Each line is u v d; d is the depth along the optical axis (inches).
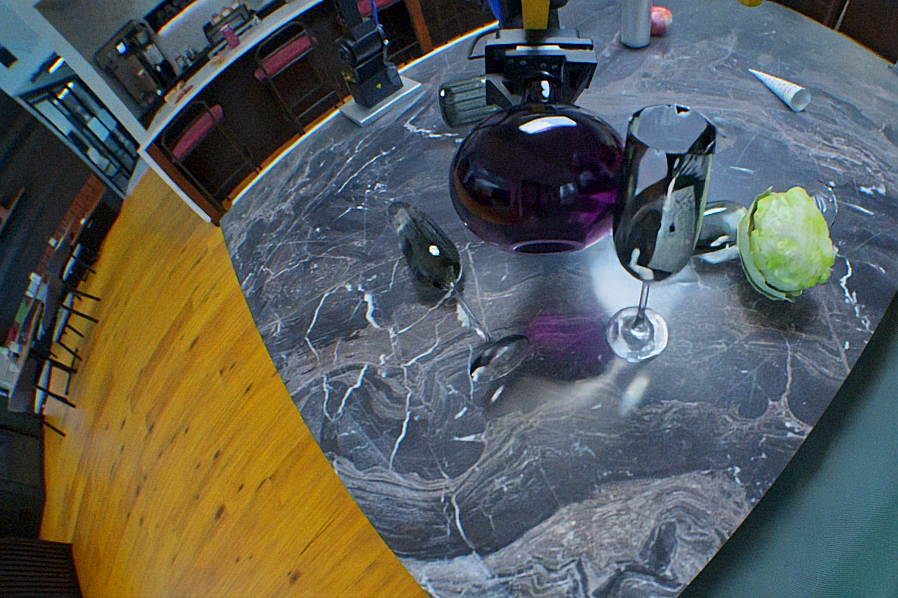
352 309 18.87
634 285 18.84
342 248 20.17
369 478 16.33
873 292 18.80
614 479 16.27
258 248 20.81
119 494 41.91
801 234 14.73
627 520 15.79
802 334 18.05
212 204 55.07
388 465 16.50
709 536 15.52
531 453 16.62
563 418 17.03
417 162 22.07
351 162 22.66
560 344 18.00
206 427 46.24
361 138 23.53
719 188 20.78
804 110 23.77
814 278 15.67
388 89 23.72
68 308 40.47
